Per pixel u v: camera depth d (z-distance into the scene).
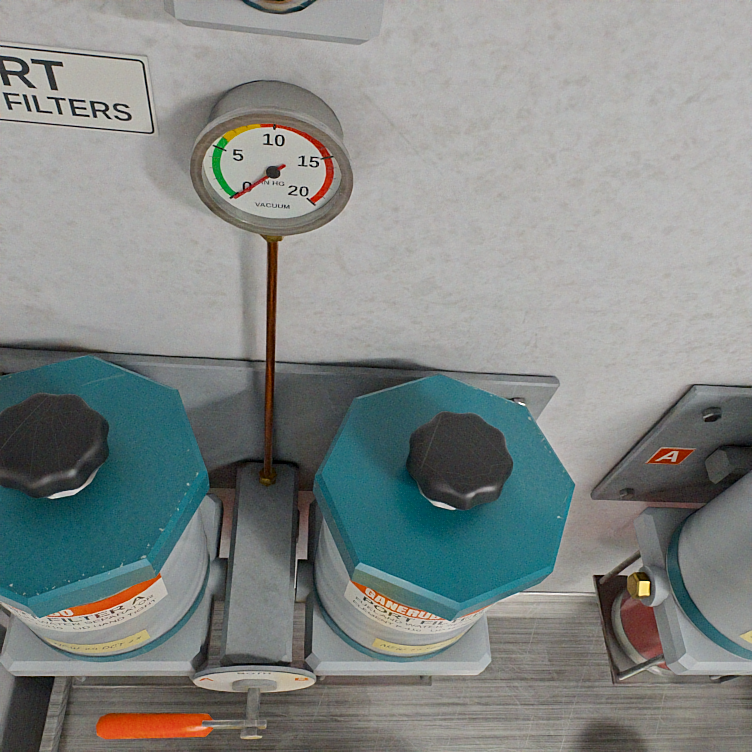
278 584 0.536
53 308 0.433
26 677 0.984
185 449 0.399
